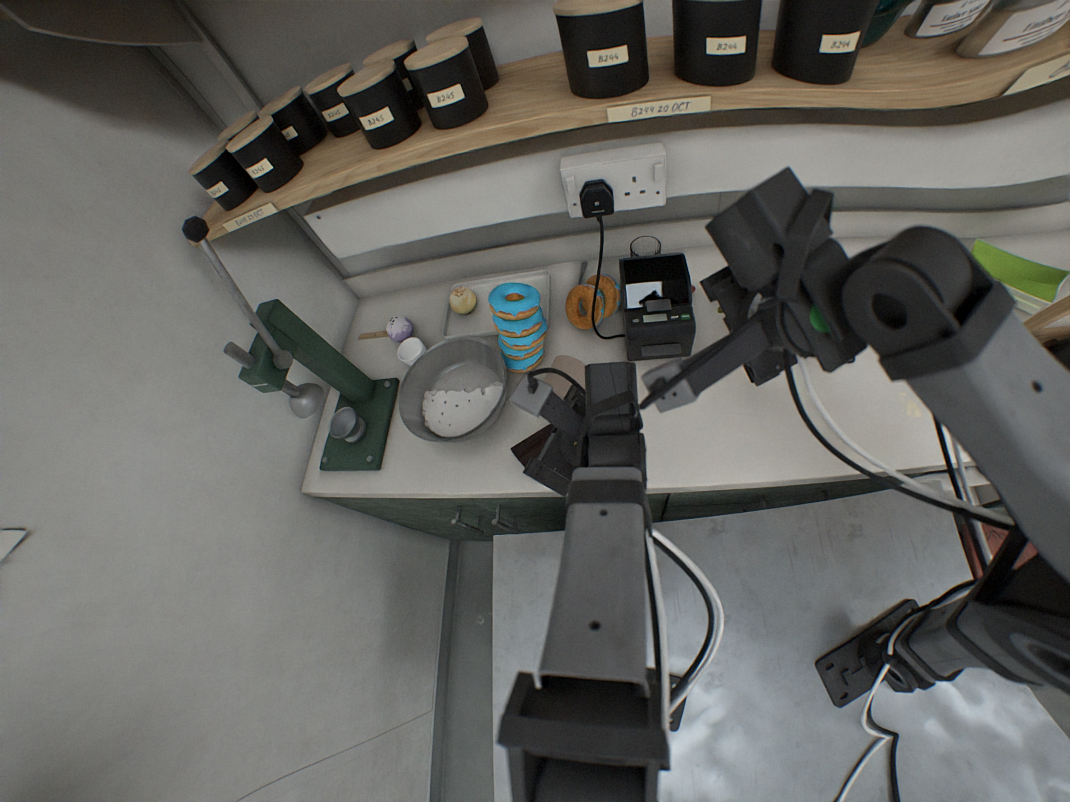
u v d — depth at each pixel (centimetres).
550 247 89.8
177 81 50.3
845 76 33.3
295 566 77.2
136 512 46.3
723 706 46.6
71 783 36.7
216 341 63.3
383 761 91.4
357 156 48.1
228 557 61.6
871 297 18.2
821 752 40.3
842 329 22.4
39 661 34.7
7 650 33.2
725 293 34.3
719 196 76.3
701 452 66.0
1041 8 29.0
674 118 48.6
